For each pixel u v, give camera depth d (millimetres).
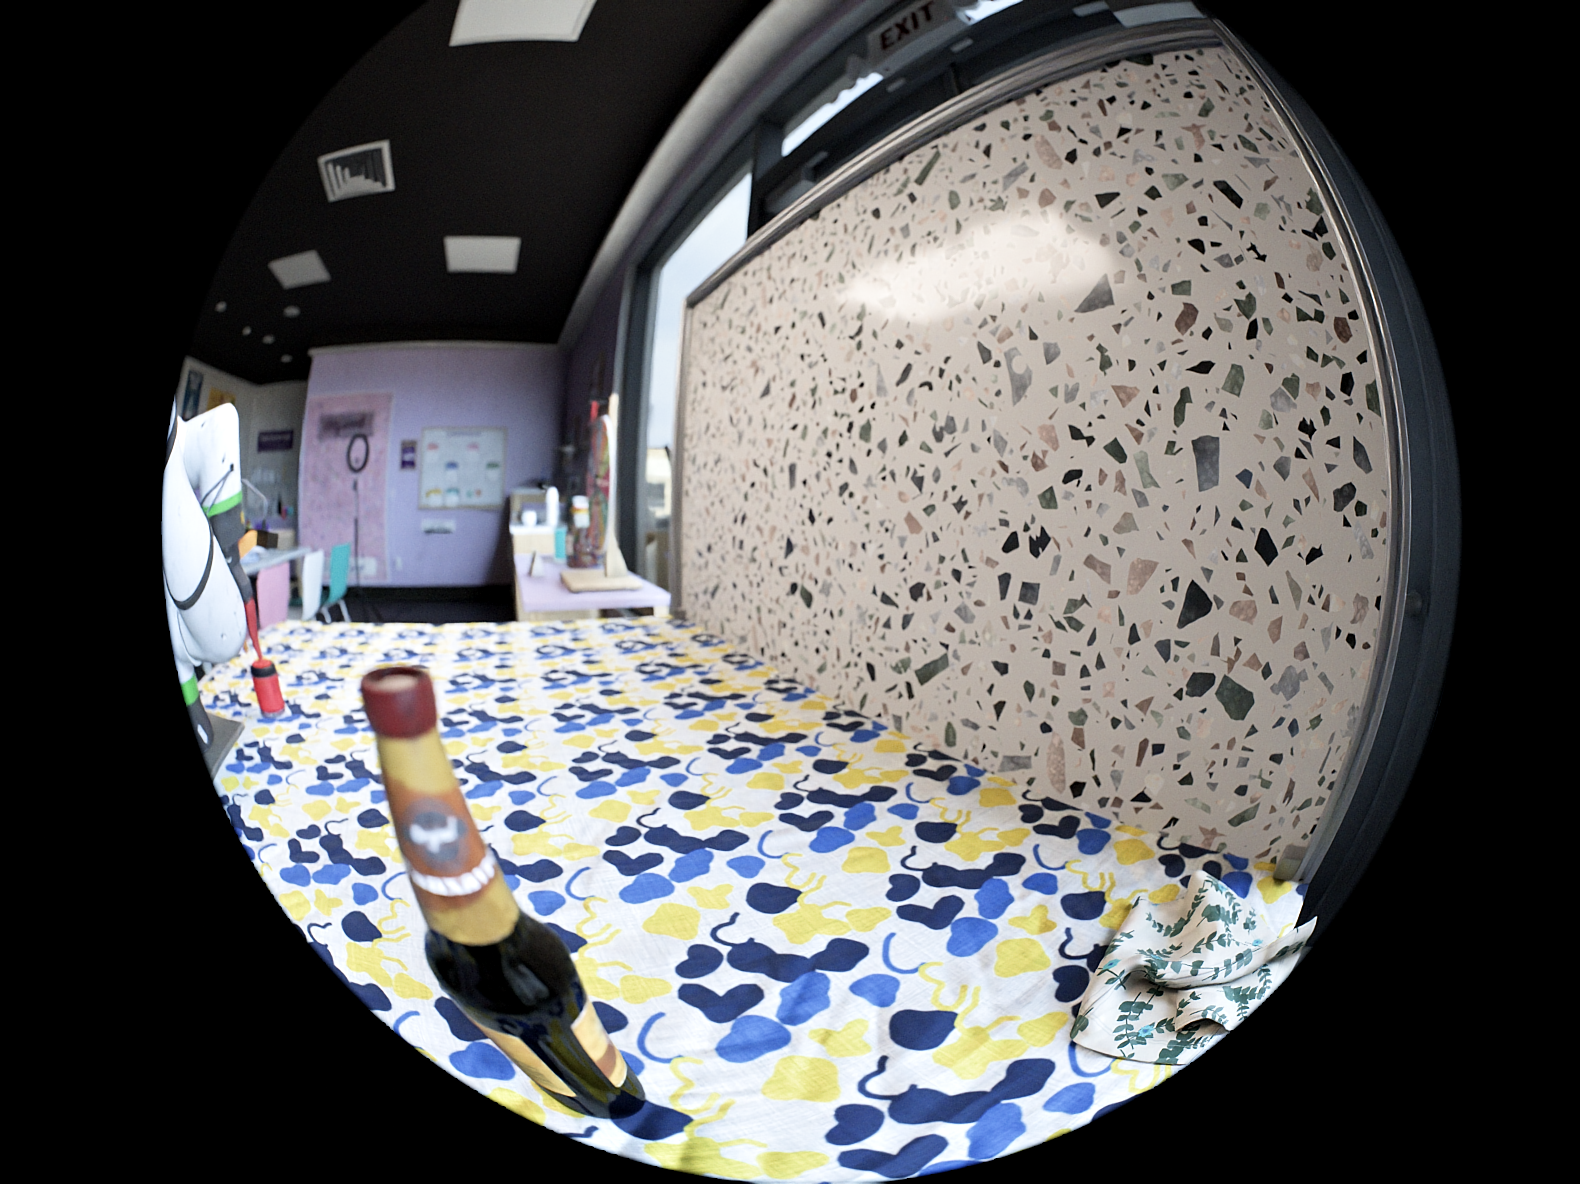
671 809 506
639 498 3212
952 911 342
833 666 883
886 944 308
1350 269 185
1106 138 407
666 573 3166
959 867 407
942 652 677
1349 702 225
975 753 620
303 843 207
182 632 159
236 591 284
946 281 655
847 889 384
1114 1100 73
